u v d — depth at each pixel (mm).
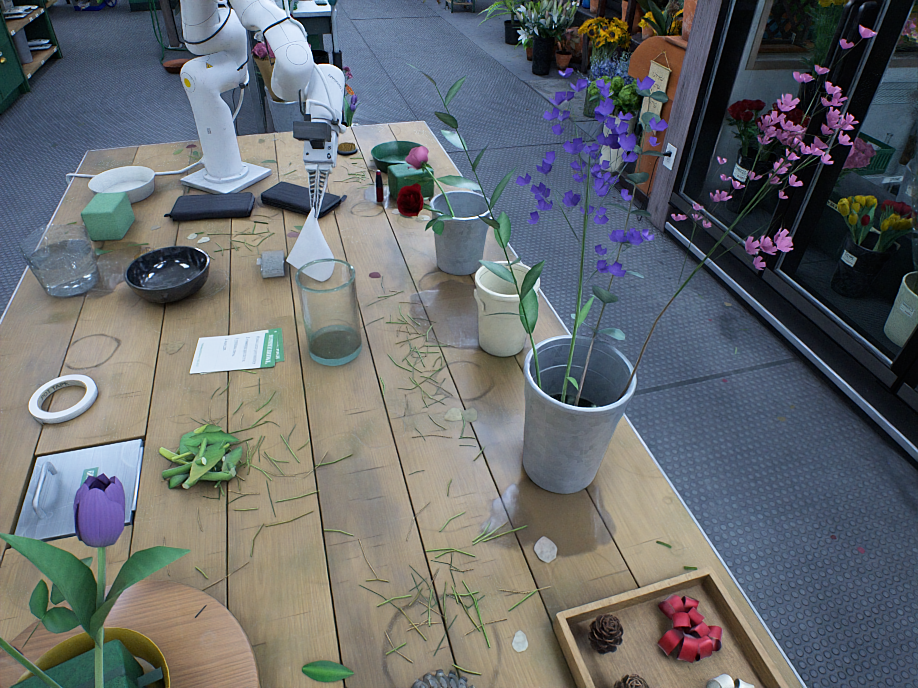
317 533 801
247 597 727
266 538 792
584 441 770
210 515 816
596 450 796
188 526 801
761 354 2509
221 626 663
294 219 1478
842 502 1923
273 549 780
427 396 1011
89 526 408
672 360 2462
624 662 671
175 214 1441
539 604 733
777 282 2487
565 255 3085
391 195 1595
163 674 592
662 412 2227
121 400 980
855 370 2219
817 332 2371
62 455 887
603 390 856
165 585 697
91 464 876
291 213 1502
